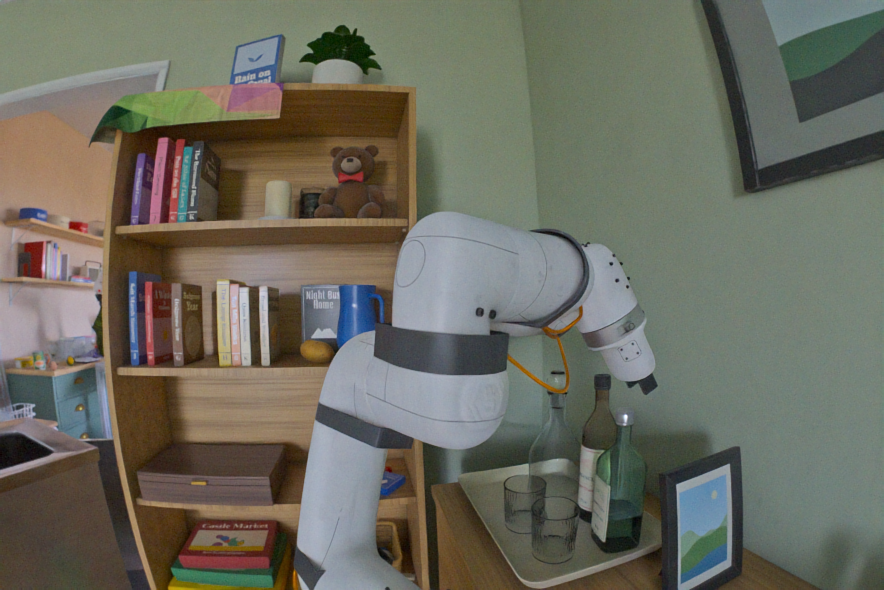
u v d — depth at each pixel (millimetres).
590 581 491
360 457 322
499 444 1265
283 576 900
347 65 946
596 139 948
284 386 1087
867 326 336
